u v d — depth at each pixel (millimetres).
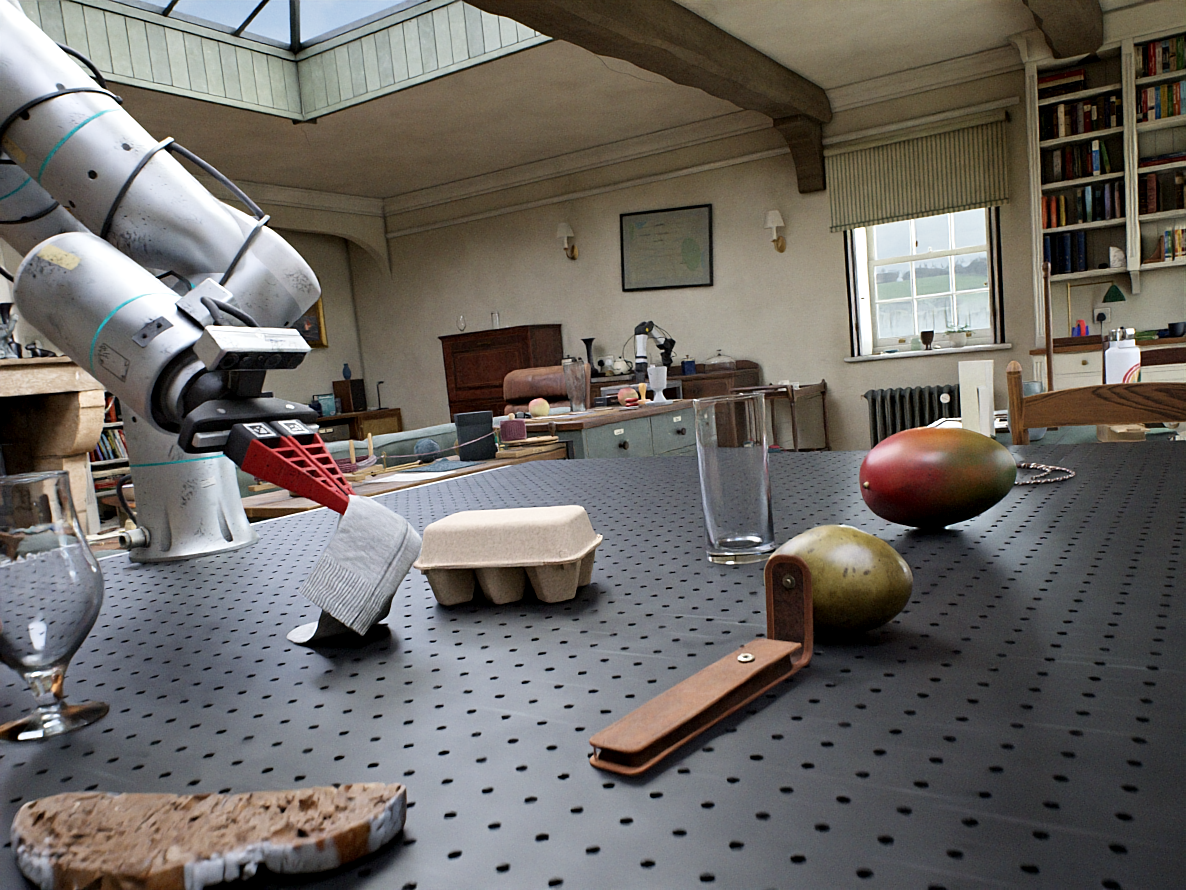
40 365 5560
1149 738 421
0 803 472
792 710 493
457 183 8035
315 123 5777
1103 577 687
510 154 7252
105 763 512
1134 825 351
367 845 377
